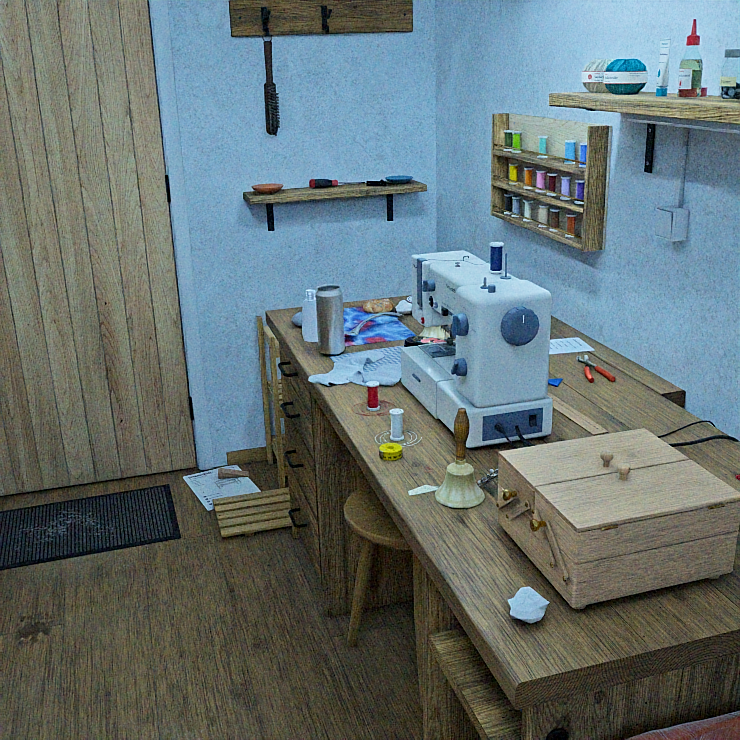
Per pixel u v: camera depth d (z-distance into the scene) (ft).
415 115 10.062
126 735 6.475
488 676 4.425
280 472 9.976
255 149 9.676
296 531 9.089
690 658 3.550
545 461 4.145
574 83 7.047
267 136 9.667
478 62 8.794
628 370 6.513
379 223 10.362
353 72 9.705
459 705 5.012
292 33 9.306
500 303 4.991
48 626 7.774
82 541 9.148
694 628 3.593
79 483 10.357
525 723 3.529
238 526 9.217
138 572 8.578
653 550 3.714
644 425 5.555
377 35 9.647
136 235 9.619
